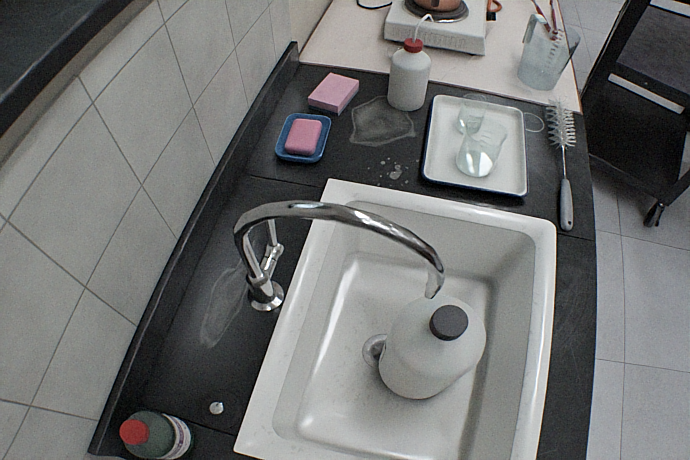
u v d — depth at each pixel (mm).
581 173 807
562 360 615
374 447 722
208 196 697
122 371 546
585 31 2563
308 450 554
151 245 578
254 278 599
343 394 776
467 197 776
